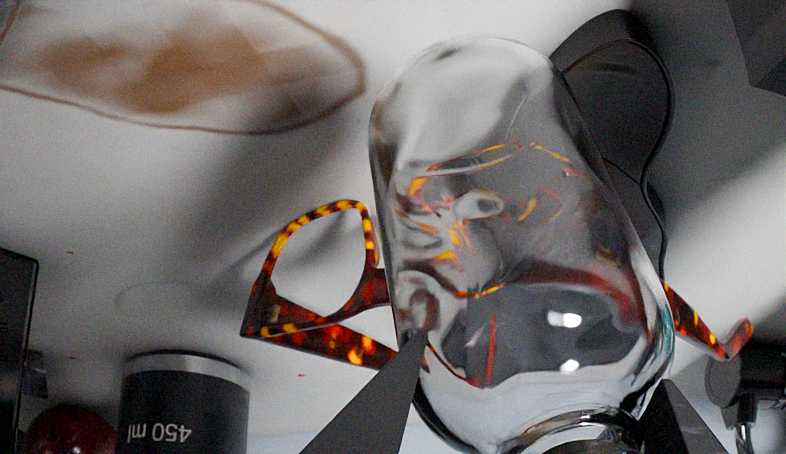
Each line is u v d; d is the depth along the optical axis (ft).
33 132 0.967
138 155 1.007
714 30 0.816
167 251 1.207
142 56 0.855
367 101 0.921
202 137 0.977
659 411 0.424
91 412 1.789
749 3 0.620
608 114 0.900
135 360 1.517
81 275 1.277
